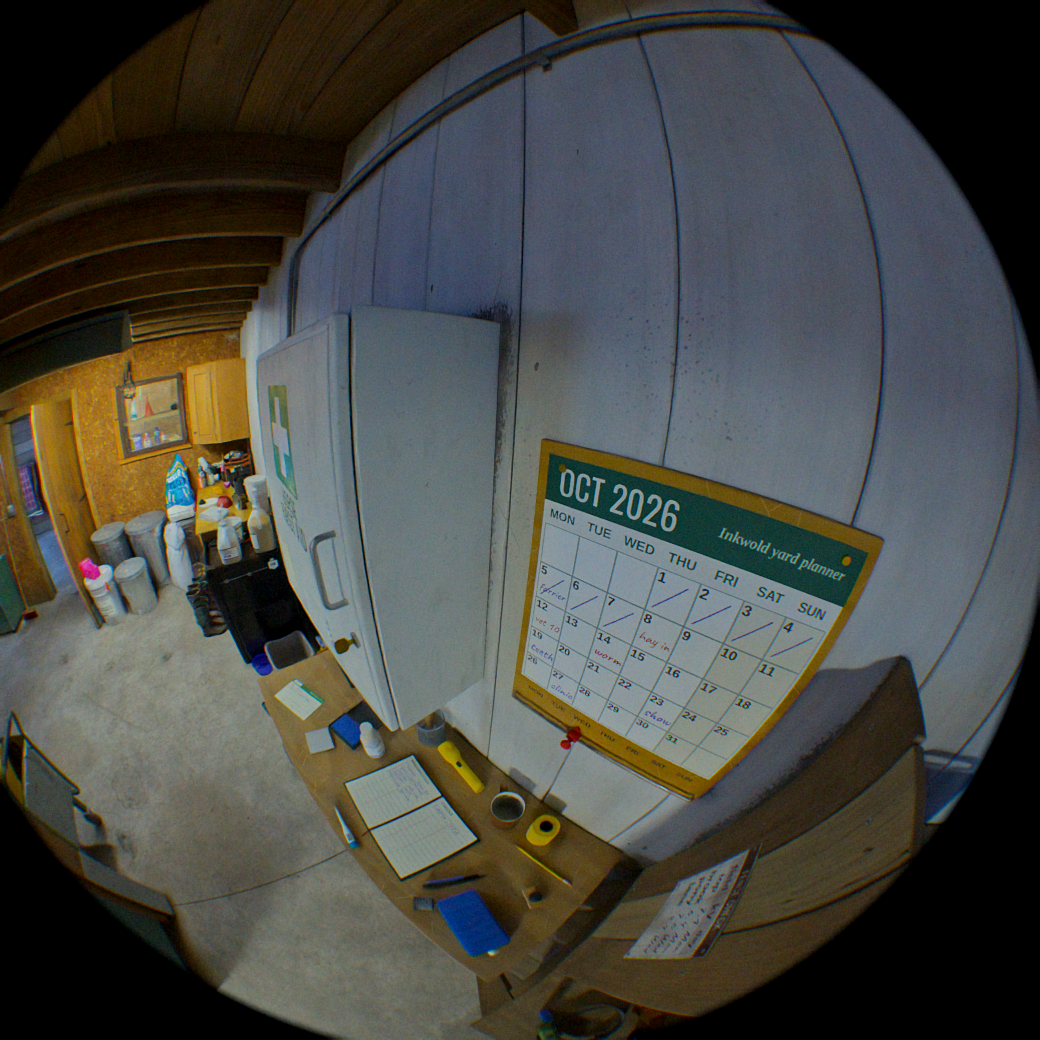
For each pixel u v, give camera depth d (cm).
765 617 23.3
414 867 40.4
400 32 18.4
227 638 195.2
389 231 52.7
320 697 84.7
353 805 54.0
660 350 27.5
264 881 52.2
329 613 51.7
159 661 150.4
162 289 99.1
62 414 126.6
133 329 146.8
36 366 50.1
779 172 12.0
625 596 34.9
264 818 85.0
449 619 48.8
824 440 18.2
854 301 12.5
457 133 34.7
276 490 64.7
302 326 98.8
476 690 65.6
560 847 46.5
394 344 30.9
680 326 25.4
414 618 43.4
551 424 38.7
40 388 103.9
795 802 14.9
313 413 34.1
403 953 36.6
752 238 17.4
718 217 18.7
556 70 19.7
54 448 114.1
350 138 55.9
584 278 30.7
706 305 22.9
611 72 16.0
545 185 29.5
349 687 90.8
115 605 161.9
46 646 88.6
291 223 86.5
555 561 41.3
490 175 33.9
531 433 41.1
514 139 29.2
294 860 69.4
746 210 16.5
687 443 27.9
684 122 15.3
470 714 71.0
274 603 185.9
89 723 70.4
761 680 23.6
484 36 21.0
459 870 41.2
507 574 50.0
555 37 15.7
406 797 58.3
